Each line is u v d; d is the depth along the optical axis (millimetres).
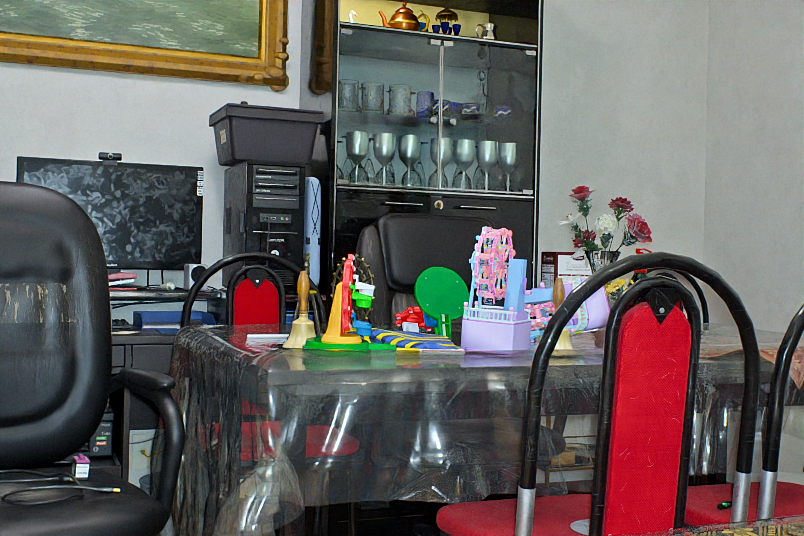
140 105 3286
